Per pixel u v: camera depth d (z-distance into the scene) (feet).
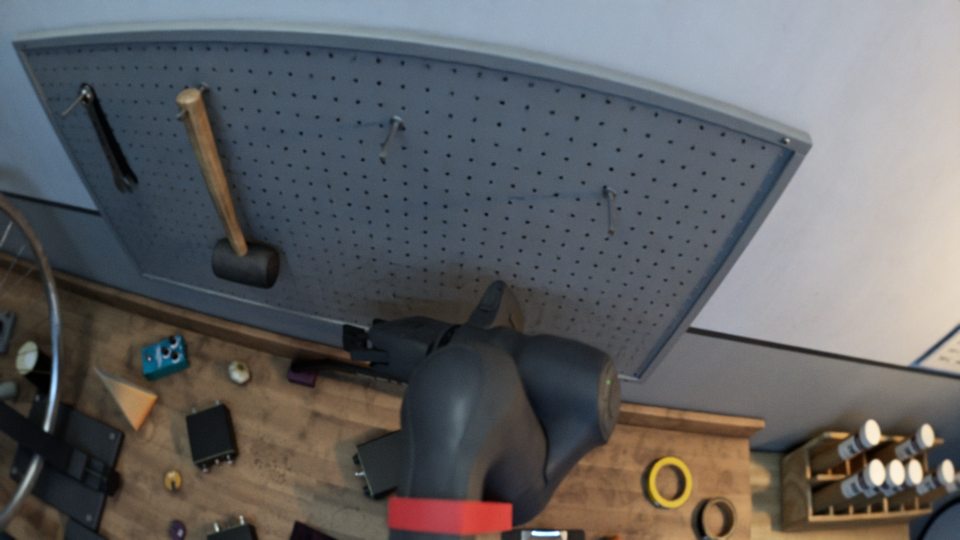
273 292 2.821
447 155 1.909
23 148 2.168
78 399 3.076
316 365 3.194
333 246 2.377
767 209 1.733
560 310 2.501
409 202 2.062
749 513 3.177
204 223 2.394
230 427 3.110
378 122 1.756
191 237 2.516
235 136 1.887
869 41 1.169
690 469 3.336
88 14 1.474
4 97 1.842
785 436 3.571
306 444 3.207
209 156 1.791
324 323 2.975
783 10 1.200
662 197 1.818
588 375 1.470
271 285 2.373
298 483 3.070
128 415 2.913
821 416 3.221
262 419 3.251
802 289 2.151
